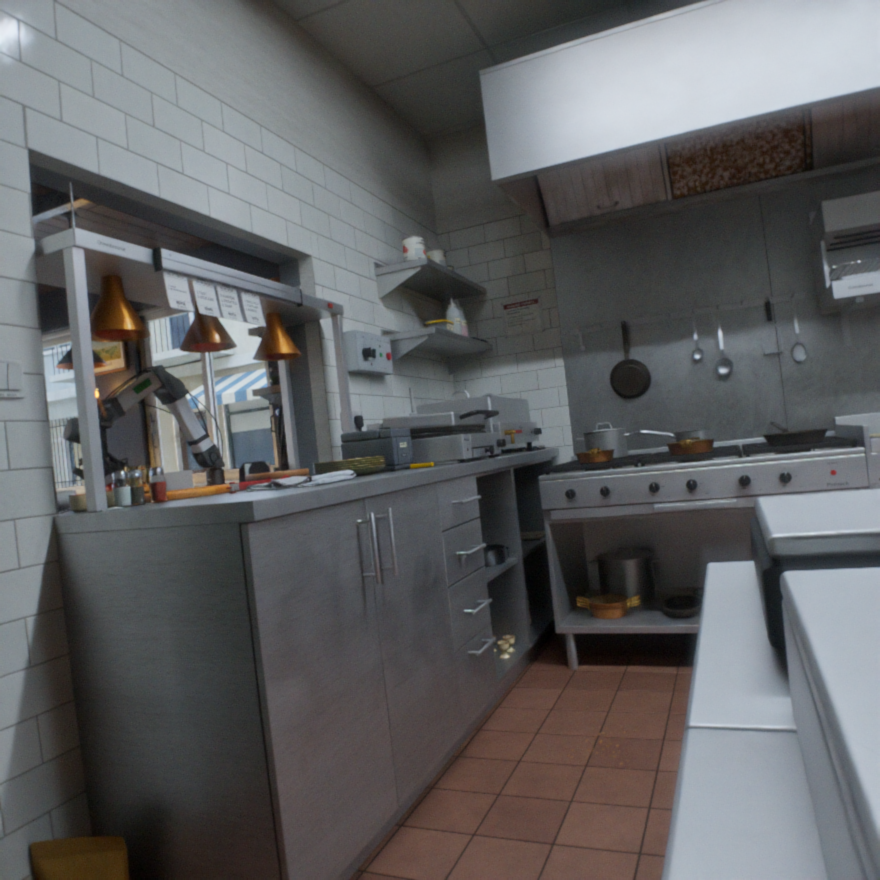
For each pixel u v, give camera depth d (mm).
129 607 1395
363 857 1632
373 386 2910
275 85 2451
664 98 2413
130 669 1400
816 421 3095
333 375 2621
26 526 1414
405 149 3499
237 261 5055
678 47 2388
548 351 3567
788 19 2247
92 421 1470
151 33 1891
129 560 1390
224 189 2126
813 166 2973
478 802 1859
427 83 3191
